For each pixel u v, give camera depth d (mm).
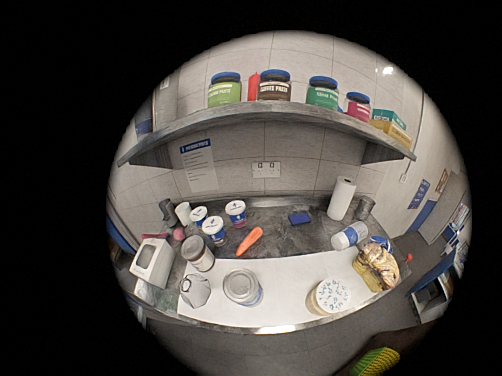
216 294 299
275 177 619
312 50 156
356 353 468
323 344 624
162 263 266
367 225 635
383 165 632
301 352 568
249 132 438
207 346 445
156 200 505
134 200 408
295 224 586
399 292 916
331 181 684
